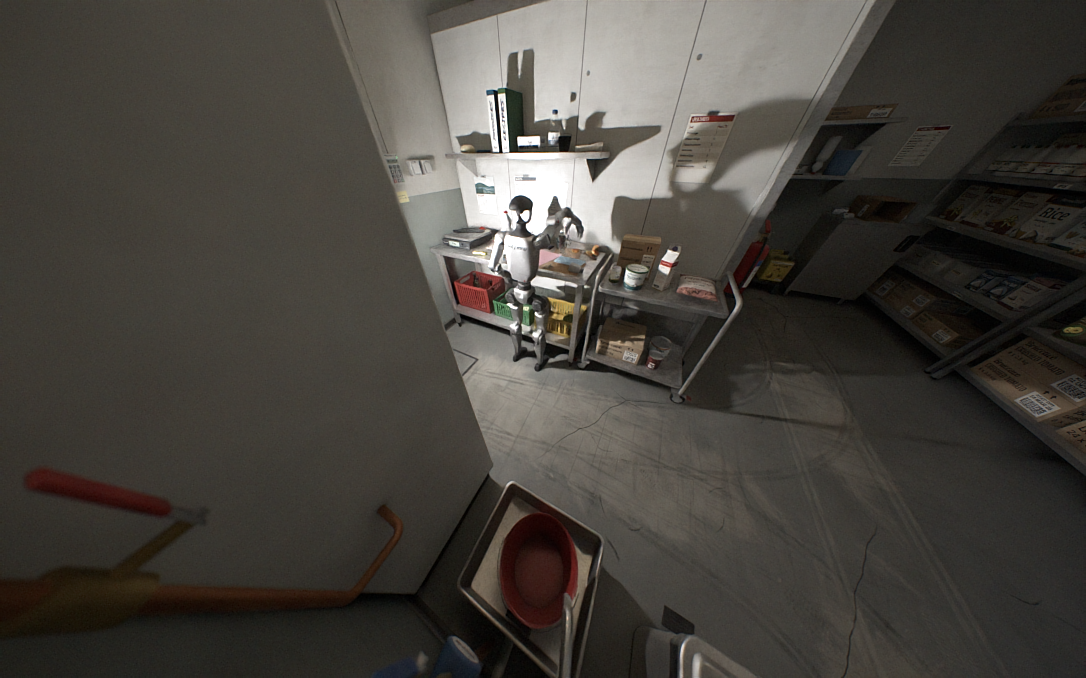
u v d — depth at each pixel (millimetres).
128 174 207
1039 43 1669
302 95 285
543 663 669
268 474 364
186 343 261
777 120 1059
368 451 519
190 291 253
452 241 1858
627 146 1357
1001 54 1745
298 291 334
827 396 1713
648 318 1932
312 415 396
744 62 1012
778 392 1746
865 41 864
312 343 367
